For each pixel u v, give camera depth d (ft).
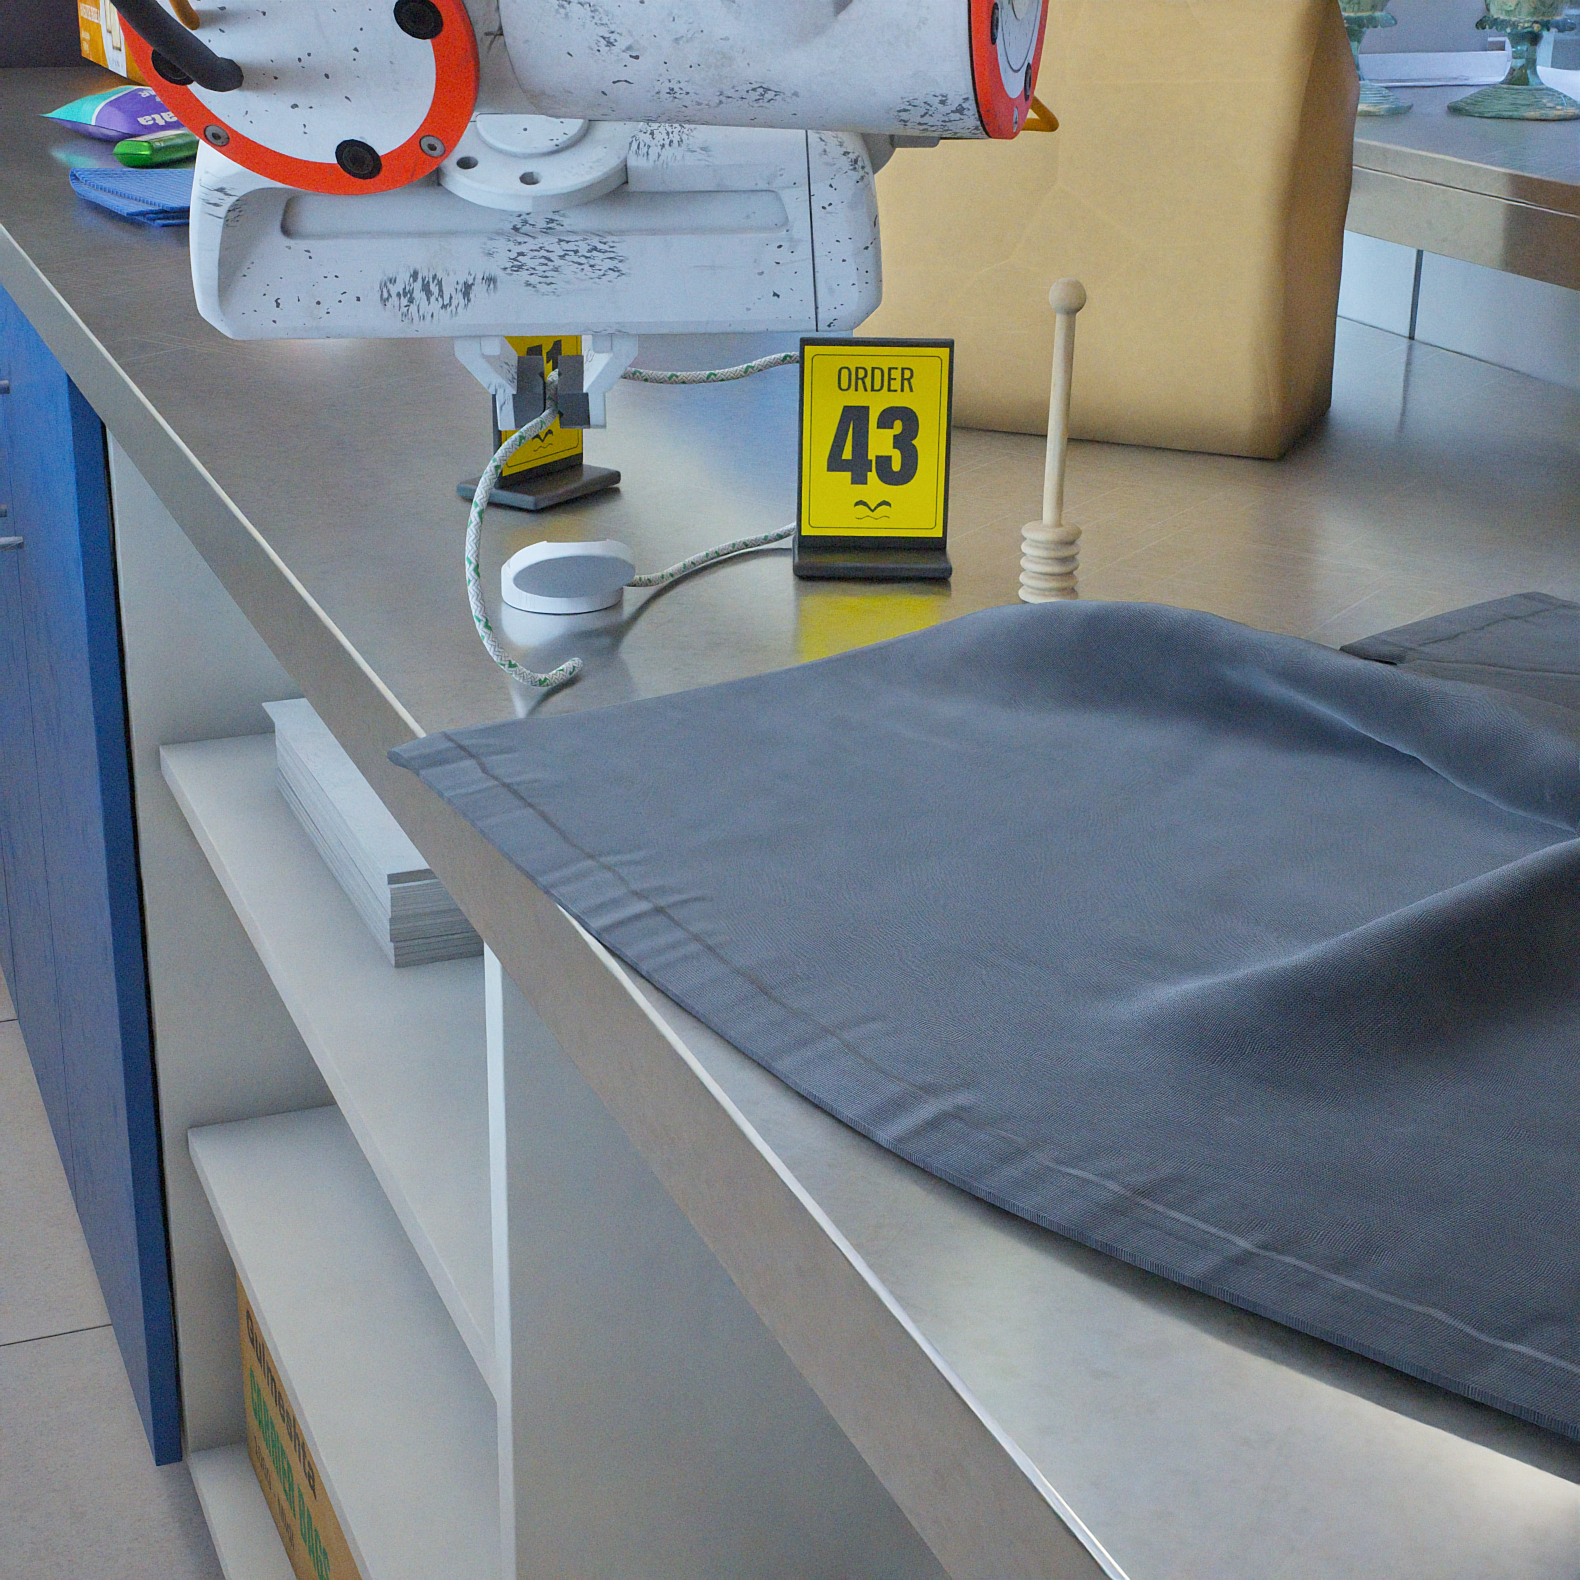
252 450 3.561
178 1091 5.402
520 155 2.384
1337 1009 1.837
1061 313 2.828
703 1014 1.903
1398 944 1.879
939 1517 1.523
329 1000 4.055
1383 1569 1.327
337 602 2.895
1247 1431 1.438
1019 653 2.585
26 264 5.002
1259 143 3.484
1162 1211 1.630
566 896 2.097
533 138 2.390
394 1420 4.467
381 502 3.309
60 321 4.627
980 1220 1.648
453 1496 4.270
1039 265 3.640
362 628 2.805
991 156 3.608
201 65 1.746
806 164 2.396
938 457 3.023
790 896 2.092
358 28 1.779
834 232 2.459
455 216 2.436
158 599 5.040
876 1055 1.828
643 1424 2.961
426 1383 4.573
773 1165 1.718
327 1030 3.957
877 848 2.192
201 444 3.588
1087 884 2.126
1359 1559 1.334
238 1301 5.539
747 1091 1.810
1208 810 2.289
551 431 3.358
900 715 2.514
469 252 2.459
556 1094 2.772
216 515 3.381
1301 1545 1.344
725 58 1.751
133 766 5.174
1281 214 3.502
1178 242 3.561
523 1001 2.719
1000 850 2.192
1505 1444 1.430
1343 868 2.168
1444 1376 1.464
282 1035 5.451
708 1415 2.992
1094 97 3.544
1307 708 2.437
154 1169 5.481
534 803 2.276
